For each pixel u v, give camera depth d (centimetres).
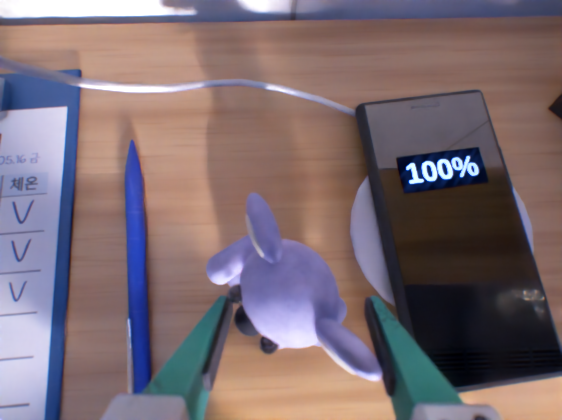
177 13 19.7
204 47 19.1
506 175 15.5
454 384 13.3
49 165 17.0
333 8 19.7
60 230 16.3
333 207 17.0
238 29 19.5
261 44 19.2
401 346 8.3
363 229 15.8
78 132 17.8
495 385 13.4
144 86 13.9
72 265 16.2
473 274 14.3
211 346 9.0
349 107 18.4
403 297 14.1
